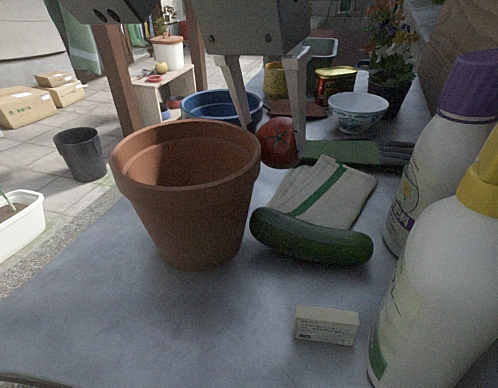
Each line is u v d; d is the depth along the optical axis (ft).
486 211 0.553
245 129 1.174
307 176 1.690
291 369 0.909
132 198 0.935
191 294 1.115
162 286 1.144
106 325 1.024
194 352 0.950
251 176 0.986
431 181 1.014
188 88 8.742
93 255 1.270
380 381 0.828
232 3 0.850
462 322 0.587
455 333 0.610
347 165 1.781
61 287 1.147
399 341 0.713
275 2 0.779
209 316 1.045
